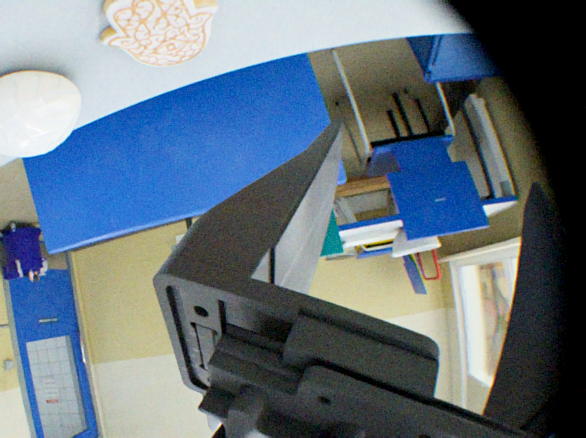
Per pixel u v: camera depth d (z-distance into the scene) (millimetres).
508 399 70
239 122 387
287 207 83
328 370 58
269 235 79
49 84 242
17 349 3301
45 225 507
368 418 55
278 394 67
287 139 373
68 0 185
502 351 82
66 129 265
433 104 1563
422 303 2763
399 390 53
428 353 54
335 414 60
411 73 1283
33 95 237
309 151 95
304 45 248
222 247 81
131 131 432
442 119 1743
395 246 1419
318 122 355
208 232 84
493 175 1222
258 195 88
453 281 2385
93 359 4300
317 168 90
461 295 2331
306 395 61
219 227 85
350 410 57
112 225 474
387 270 2907
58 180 482
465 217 1004
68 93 250
